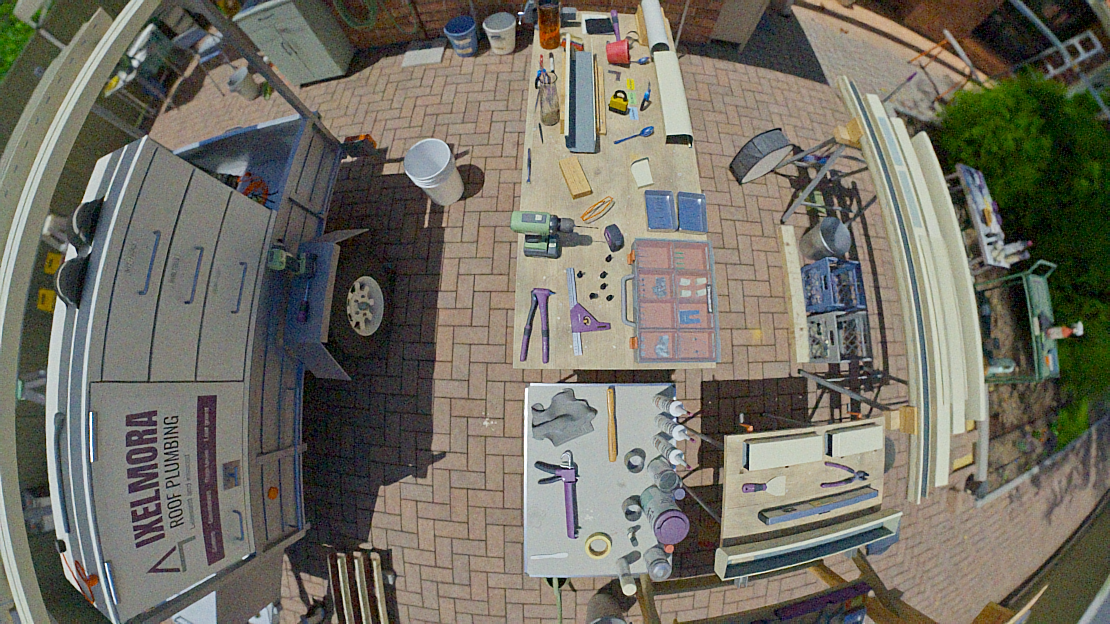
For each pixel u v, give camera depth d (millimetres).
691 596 1612
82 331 408
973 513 1649
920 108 2386
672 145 1125
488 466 1742
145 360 571
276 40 1665
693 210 1075
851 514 970
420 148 1725
